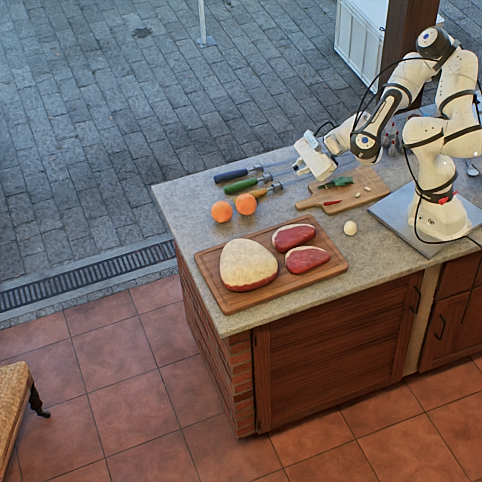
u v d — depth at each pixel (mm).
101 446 3001
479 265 2497
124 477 2907
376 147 2391
